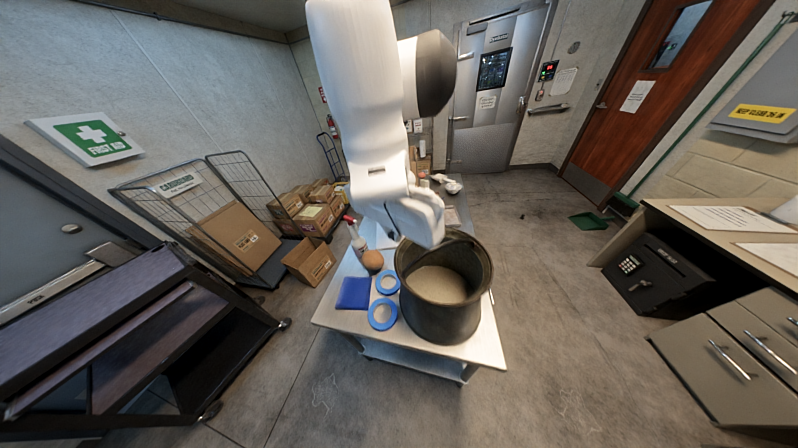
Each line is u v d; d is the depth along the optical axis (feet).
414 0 6.904
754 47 3.439
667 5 4.759
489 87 7.823
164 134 4.818
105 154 3.772
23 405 1.991
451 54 0.682
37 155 3.286
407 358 3.476
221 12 5.879
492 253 5.971
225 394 4.192
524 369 3.622
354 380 3.970
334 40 0.442
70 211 3.747
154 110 4.641
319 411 3.673
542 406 3.202
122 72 4.161
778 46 3.197
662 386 3.139
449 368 3.246
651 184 5.046
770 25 3.277
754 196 3.416
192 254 5.411
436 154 10.690
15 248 3.260
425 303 1.552
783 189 3.132
